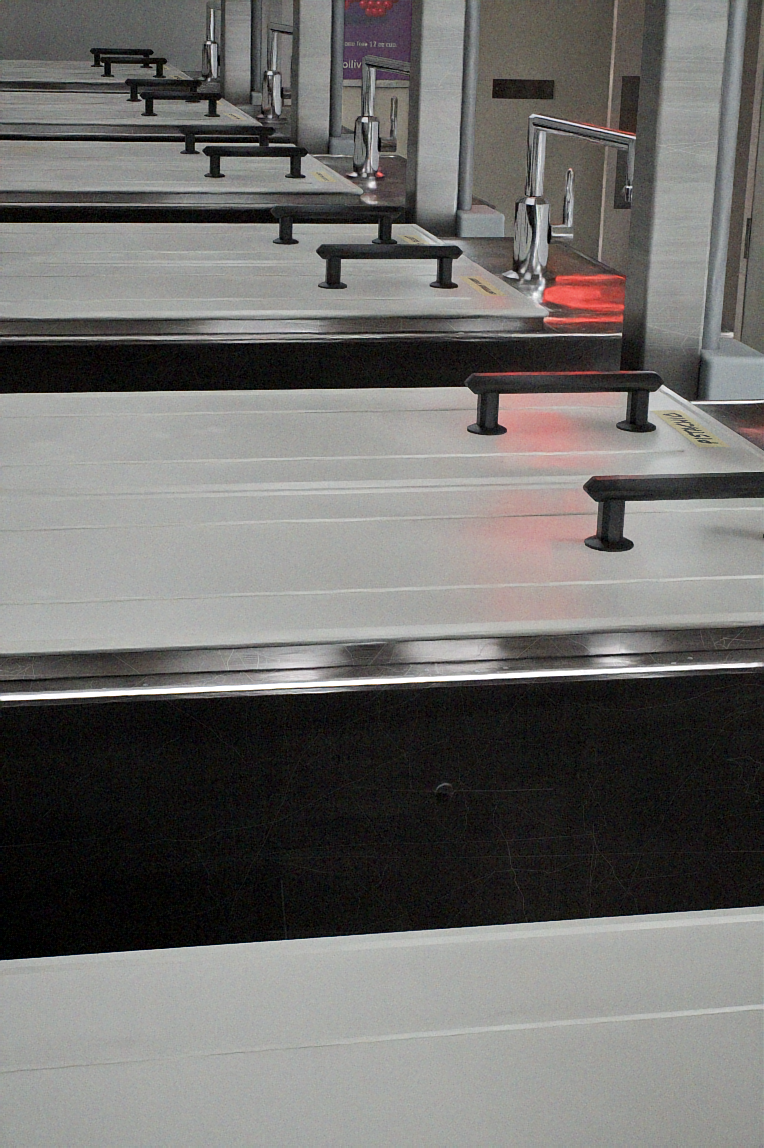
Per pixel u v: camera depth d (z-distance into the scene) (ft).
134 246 6.478
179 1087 1.857
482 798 3.109
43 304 5.484
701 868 3.228
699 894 3.242
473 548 3.483
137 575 3.281
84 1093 1.843
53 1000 1.998
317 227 7.006
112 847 3.005
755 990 2.063
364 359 5.504
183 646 3.002
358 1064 1.905
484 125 21.352
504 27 21.085
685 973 2.092
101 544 3.434
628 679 3.099
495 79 21.206
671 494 3.496
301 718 3.006
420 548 3.473
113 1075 1.873
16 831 2.966
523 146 21.507
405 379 5.545
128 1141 1.773
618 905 3.217
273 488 3.818
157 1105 1.828
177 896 3.051
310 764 3.031
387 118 21.117
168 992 2.020
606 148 20.678
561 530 3.604
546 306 6.029
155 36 14.812
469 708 3.058
